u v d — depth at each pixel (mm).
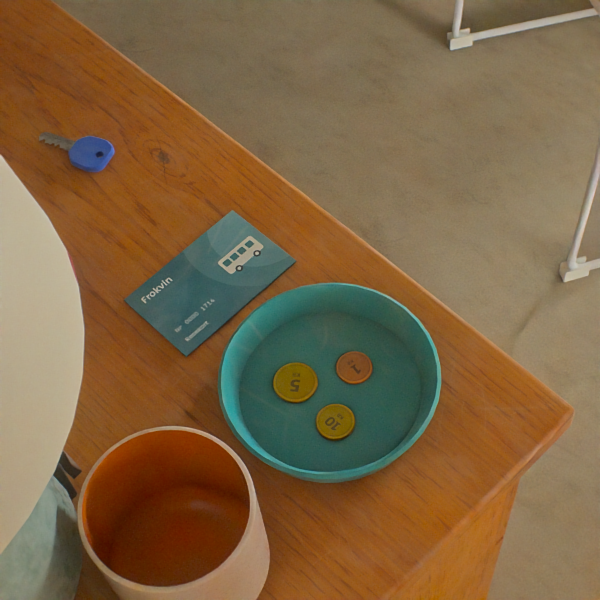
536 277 1620
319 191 1730
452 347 621
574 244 1550
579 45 1863
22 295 331
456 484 577
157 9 1975
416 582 627
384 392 603
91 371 628
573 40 1870
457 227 1677
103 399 618
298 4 1955
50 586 492
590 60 1842
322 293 625
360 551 562
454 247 1658
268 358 620
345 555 561
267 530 571
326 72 1862
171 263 661
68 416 356
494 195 1704
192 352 631
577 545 1400
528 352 1556
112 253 671
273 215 677
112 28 1957
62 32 777
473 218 1684
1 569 453
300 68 1871
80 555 525
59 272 369
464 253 1651
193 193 690
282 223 674
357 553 561
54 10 790
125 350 634
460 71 1845
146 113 729
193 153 707
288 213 677
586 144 1746
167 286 653
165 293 650
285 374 611
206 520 575
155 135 718
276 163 1765
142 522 574
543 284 1613
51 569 490
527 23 1875
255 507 494
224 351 606
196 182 695
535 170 1724
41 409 340
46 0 797
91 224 683
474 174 1728
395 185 1726
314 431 594
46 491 494
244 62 1887
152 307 646
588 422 1492
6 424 323
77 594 558
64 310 362
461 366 614
